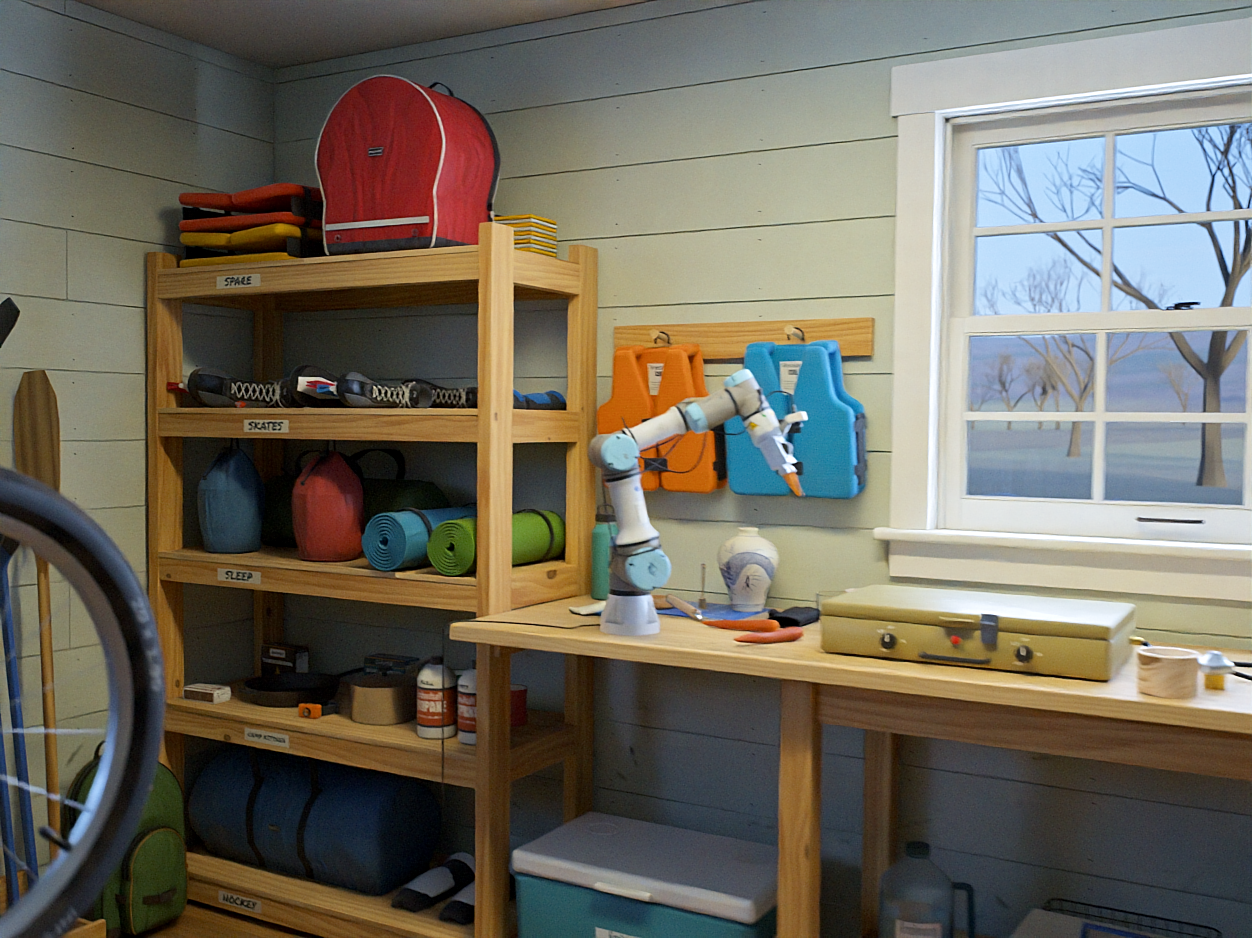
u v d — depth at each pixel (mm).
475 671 3039
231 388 3478
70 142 3235
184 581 3398
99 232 3319
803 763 2385
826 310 2982
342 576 3114
